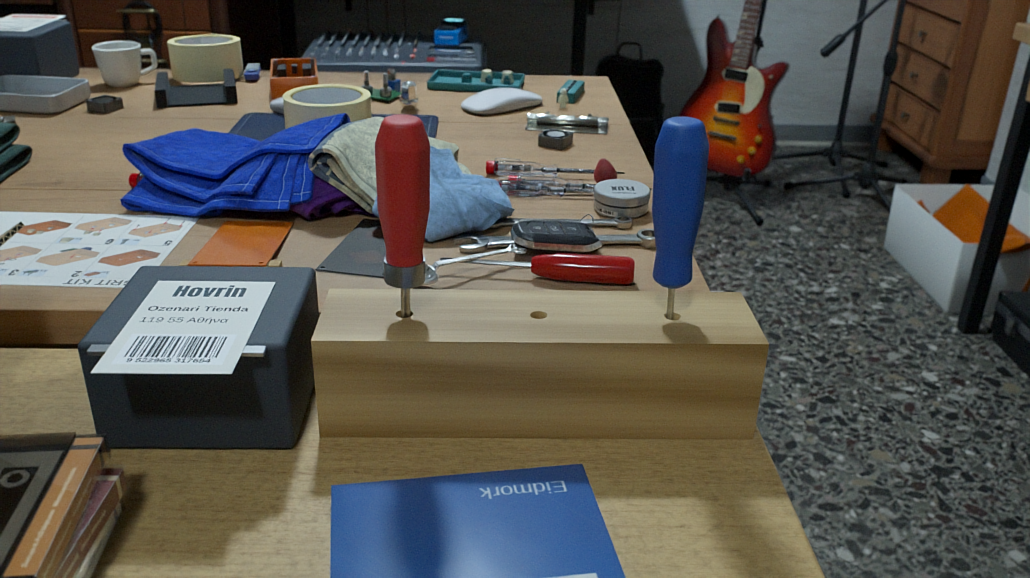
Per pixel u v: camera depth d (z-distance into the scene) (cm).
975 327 229.5
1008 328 218.0
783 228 290.7
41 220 83.1
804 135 373.3
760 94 290.2
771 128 291.9
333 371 55.7
